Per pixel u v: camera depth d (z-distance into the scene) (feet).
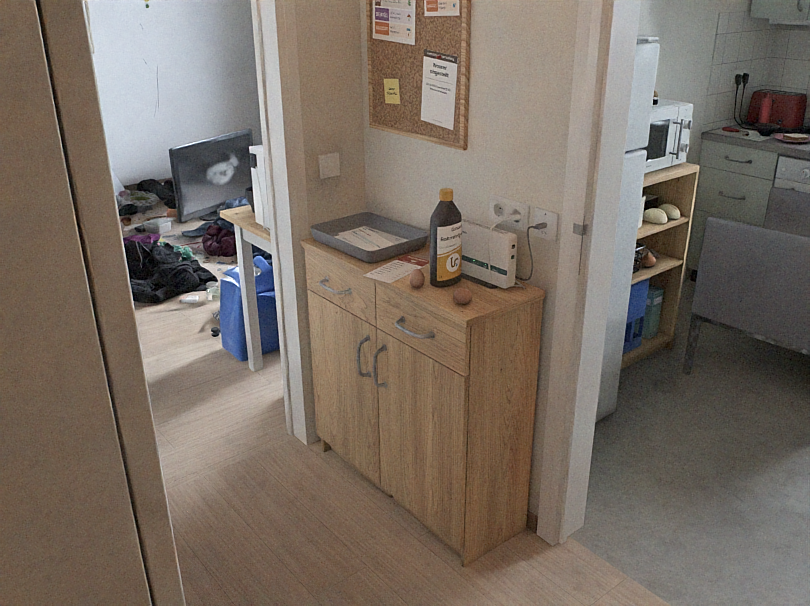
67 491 1.233
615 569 7.422
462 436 6.794
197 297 13.494
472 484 7.107
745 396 10.377
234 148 18.158
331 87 8.061
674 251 11.150
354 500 8.427
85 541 1.283
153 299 13.289
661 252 11.333
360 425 8.230
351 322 7.803
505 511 7.614
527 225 6.868
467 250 7.014
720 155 12.840
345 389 8.282
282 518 8.157
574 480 7.585
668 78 11.863
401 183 8.211
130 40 18.951
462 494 7.064
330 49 7.908
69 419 1.196
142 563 1.373
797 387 10.582
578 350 6.863
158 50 19.467
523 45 6.378
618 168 6.397
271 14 7.409
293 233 8.287
